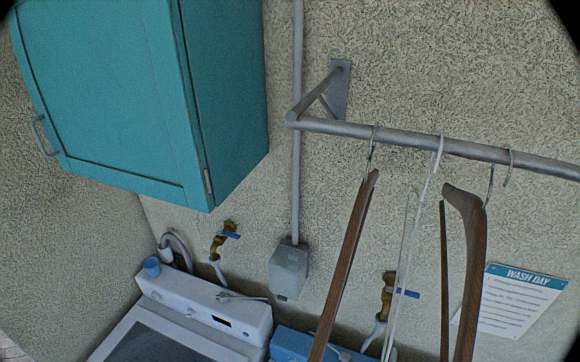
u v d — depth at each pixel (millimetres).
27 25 446
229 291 1035
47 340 812
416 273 757
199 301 1002
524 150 487
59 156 638
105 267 1005
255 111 599
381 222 708
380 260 783
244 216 906
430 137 305
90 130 538
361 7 469
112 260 1030
